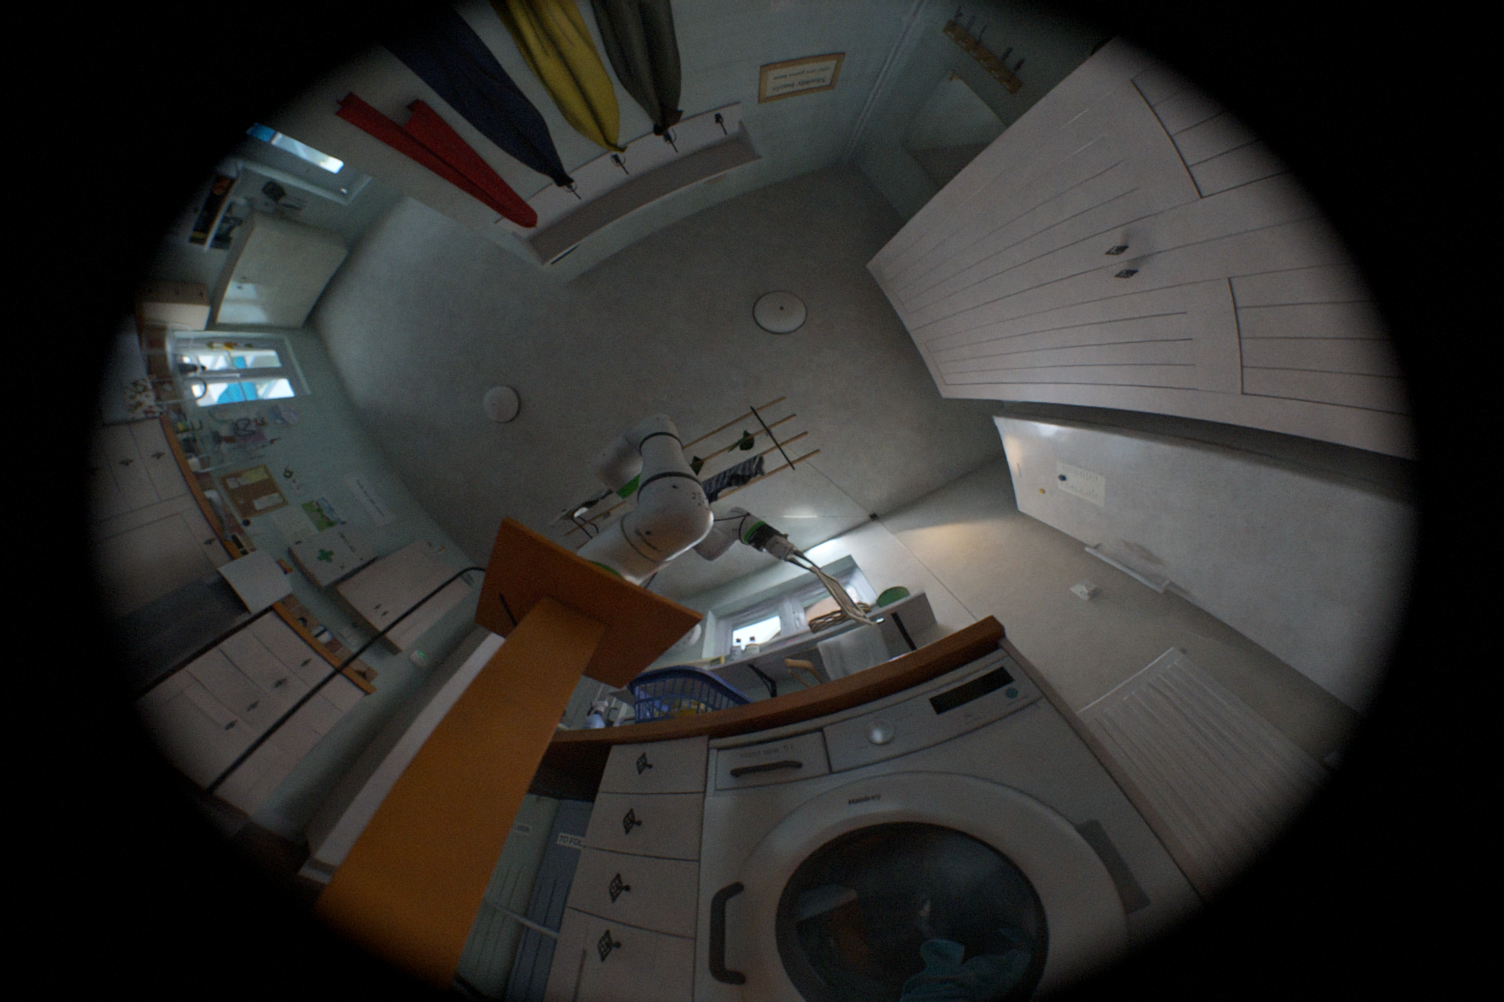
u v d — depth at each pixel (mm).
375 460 1609
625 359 1568
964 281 775
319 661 557
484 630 1630
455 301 1299
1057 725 243
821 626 1132
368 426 1578
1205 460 330
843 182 1116
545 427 1705
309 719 384
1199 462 347
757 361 1602
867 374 1637
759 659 1104
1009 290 643
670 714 638
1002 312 734
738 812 325
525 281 1311
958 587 1158
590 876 229
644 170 737
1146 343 374
